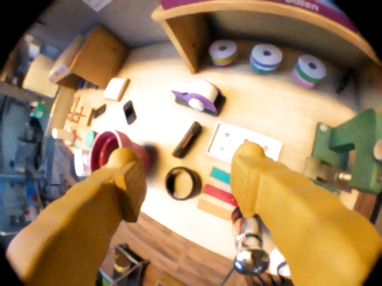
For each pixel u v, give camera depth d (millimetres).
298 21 150
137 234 1318
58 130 471
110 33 357
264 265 105
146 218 1282
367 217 490
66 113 677
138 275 1096
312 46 192
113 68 452
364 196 546
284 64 245
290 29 185
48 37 277
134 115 389
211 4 111
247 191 66
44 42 299
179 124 334
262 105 264
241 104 281
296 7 67
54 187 2608
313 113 219
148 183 355
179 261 1113
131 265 1173
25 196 2623
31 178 3673
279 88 250
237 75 288
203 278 1009
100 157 305
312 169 191
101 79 428
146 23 305
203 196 297
